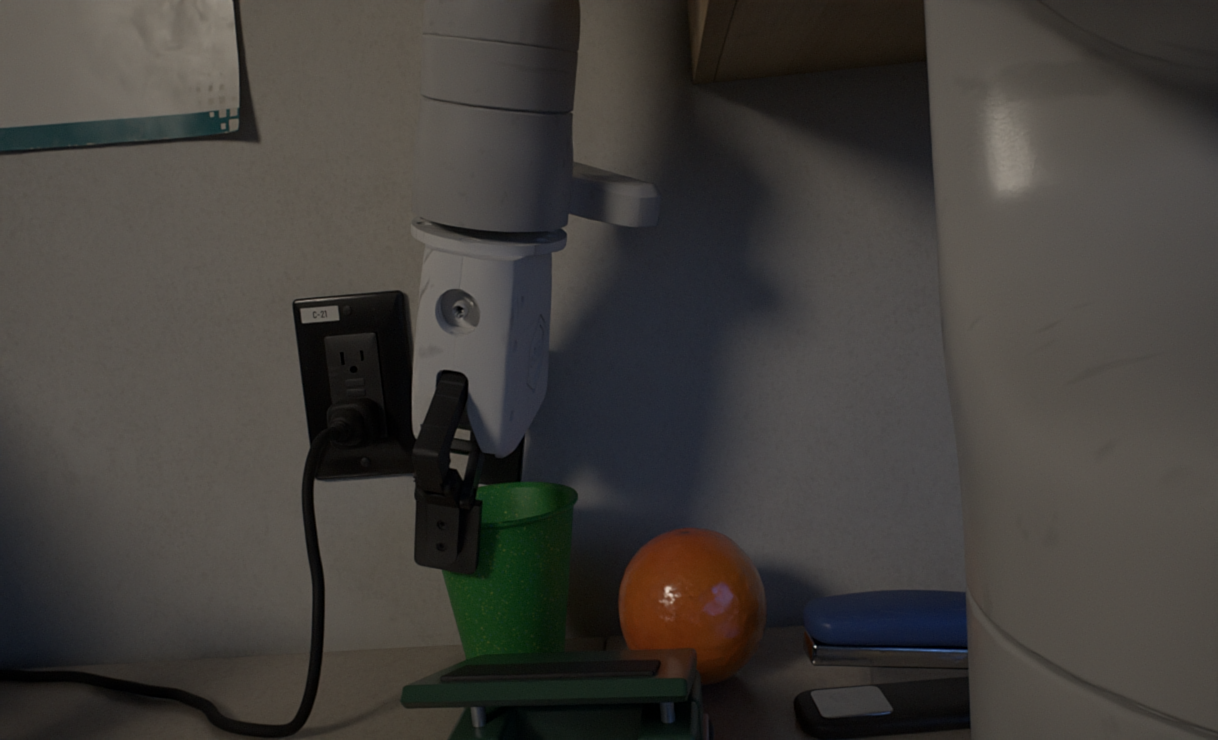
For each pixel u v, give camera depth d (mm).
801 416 530
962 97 135
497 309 379
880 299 518
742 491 538
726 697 443
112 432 559
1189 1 94
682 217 520
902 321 519
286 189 533
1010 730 107
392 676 501
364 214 532
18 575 576
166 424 556
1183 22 100
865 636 390
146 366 552
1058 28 122
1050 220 125
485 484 511
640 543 546
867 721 395
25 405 561
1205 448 83
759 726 413
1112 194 122
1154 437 87
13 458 566
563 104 378
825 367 525
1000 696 109
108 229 543
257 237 538
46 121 533
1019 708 105
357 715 457
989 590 110
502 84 358
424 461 366
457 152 368
